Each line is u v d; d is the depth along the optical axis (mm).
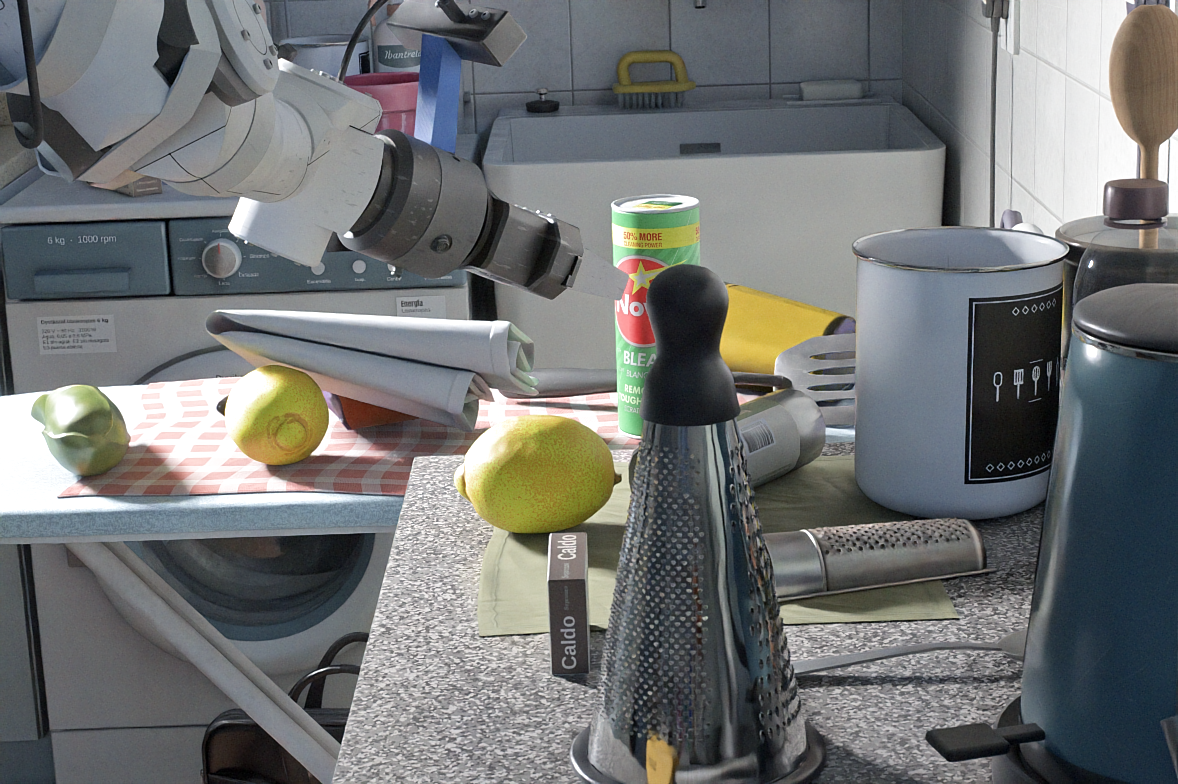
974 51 2745
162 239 2872
